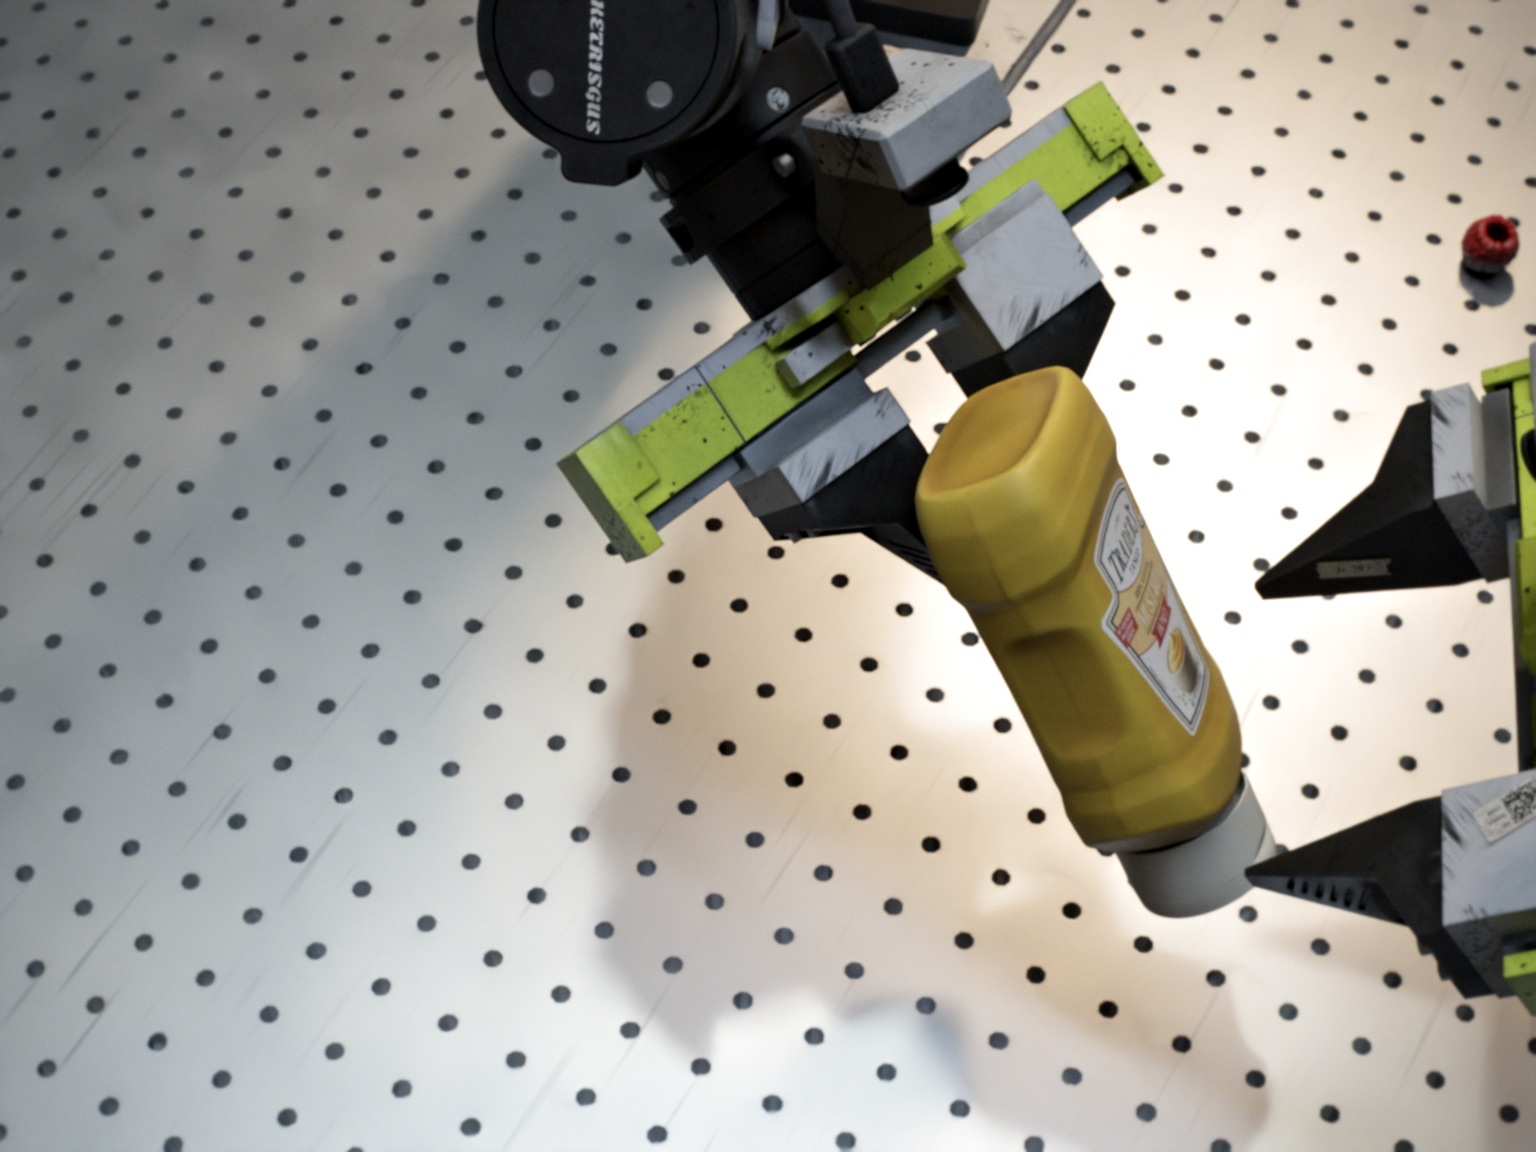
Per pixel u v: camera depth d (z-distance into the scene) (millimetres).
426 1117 728
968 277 646
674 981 754
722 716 811
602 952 761
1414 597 835
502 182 960
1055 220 656
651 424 627
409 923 767
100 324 920
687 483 629
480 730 810
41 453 883
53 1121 728
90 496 871
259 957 761
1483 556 646
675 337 910
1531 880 549
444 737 808
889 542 661
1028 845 780
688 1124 726
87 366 908
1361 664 819
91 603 843
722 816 789
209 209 955
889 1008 747
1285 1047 736
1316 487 864
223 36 1016
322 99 991
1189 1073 732
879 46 563
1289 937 758
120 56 1011
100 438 887
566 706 815
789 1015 747
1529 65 994
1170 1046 737
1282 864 609
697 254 641
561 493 868
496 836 786
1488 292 918
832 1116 727
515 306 921
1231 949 757
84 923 768
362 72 1000
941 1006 747
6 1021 748
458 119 982
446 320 917
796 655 825
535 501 866
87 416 893
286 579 848
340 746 807
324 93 993
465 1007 750
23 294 931
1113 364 899
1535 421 525
